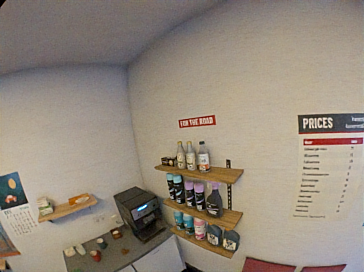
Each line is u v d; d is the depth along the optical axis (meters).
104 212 1.155
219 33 0.657
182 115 0.967
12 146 0.486
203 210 0.873
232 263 0.898
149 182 1.457
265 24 0.477
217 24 0.645
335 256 0.279
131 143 1.466
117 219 1.232
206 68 0.772
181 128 0.996
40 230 0.562
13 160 0.486
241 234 0.807
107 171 1.237
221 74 0.721
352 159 0.317
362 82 0.213
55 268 0.496
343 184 0.353
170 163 0.977
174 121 1.029
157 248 1.049
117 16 0.569
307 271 0.379
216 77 0.745
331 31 0.248
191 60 0.827
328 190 0.417
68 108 0.937
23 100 0.561
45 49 0.501
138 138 1.424
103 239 1.008
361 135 0.270
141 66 1.190
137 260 0.866
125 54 1.105
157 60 1.032
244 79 0.644
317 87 0.409
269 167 0.641
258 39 0.532
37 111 0.694
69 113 0.948
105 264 0.694
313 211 0.472
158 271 1.012
